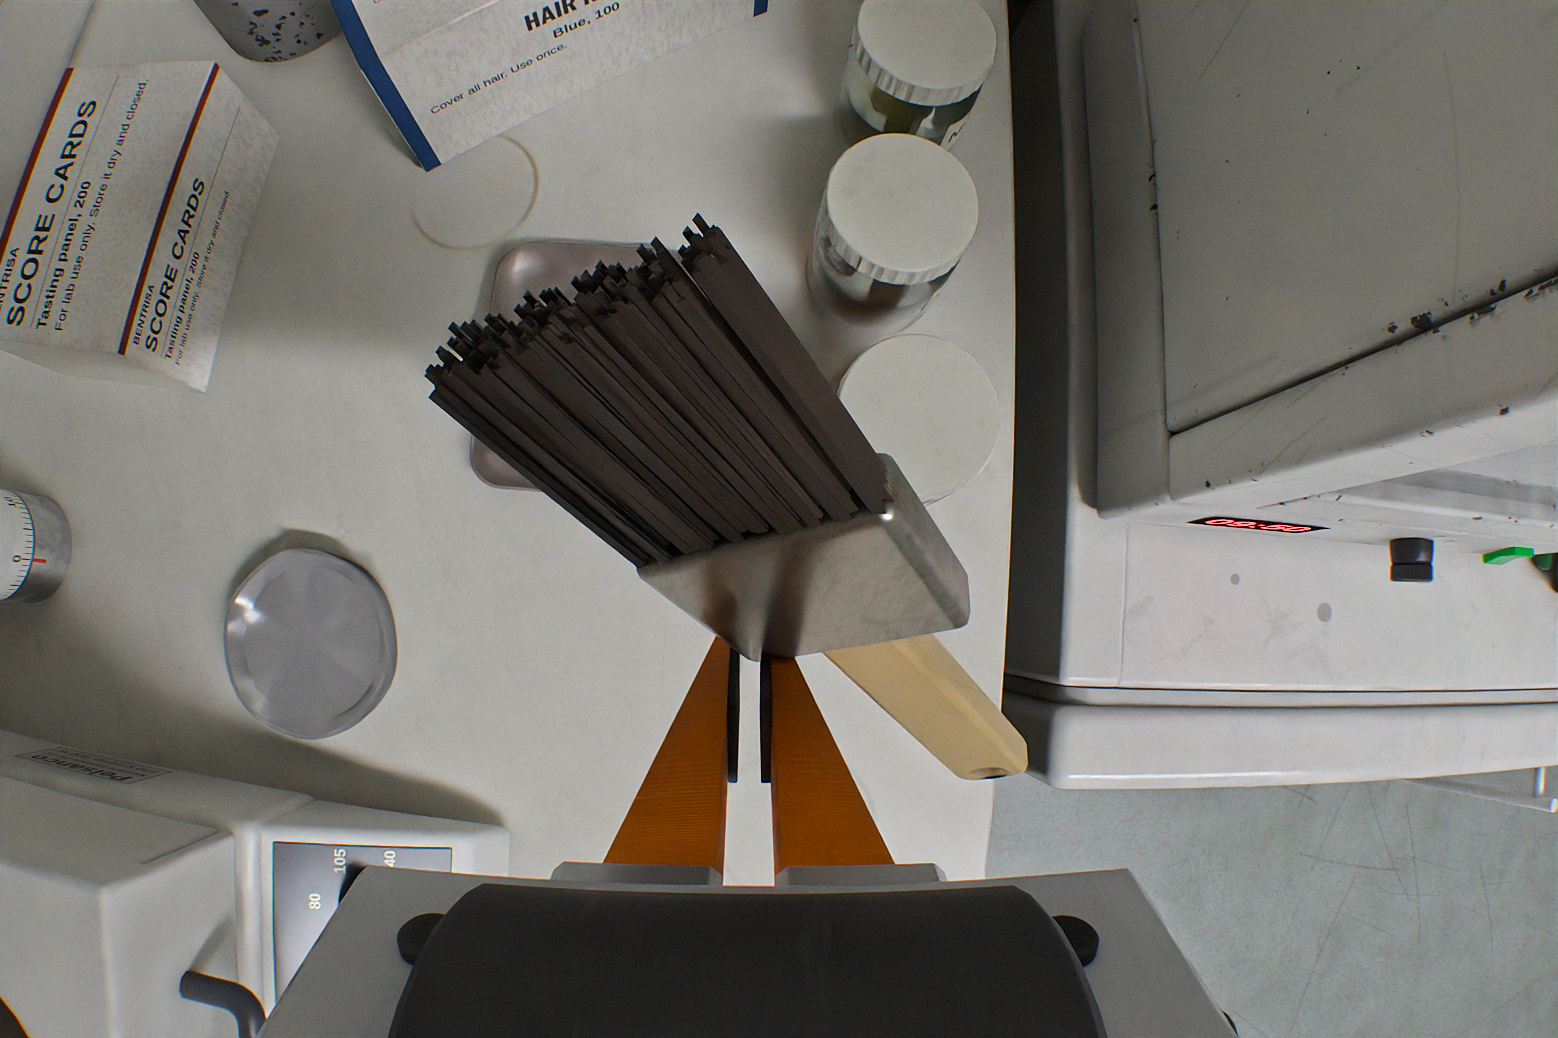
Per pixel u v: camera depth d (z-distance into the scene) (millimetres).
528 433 121
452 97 382
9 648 382
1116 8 444
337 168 425
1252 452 313
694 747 137
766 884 399
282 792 367
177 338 372
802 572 144
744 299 97
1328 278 265
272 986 313
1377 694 499
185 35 429
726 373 103
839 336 431
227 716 389
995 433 340
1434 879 1332
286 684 382
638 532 138
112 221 333
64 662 384
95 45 425
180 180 346
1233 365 330
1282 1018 1284
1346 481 297
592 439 117
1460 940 1322
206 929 281
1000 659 419
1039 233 555
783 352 104
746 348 109
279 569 386
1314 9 260
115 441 400
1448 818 1347
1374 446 242
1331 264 263
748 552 139
